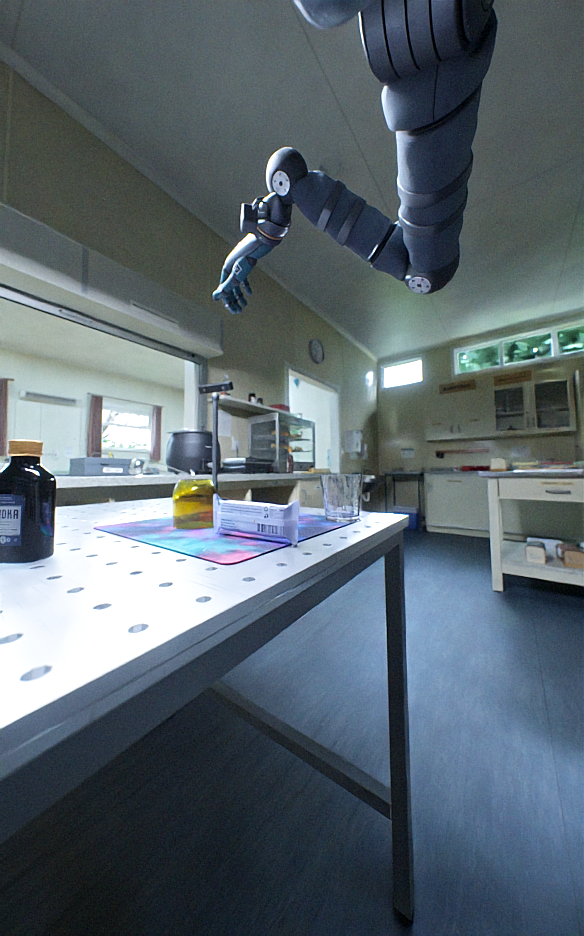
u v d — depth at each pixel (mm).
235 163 1951
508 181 2090
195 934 571
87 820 761
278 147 1857
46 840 720
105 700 146
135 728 167
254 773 876
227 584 258
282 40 1397
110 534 473
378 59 246
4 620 198
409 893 576
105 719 155
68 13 1309
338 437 4043
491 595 2103
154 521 581
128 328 1768
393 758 604
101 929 579
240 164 1958
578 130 1779
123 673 153
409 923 578
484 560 2918
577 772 870
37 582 266
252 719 829
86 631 183
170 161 1935
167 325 1802
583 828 734
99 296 1504
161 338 1903
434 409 4460
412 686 1223
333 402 4107
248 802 799
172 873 659
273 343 3005
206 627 196
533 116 1707
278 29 1362
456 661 1380
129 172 1896
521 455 4063
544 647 1483
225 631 211
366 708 1112
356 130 1769
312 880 645
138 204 1934
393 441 5155
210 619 199
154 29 1359
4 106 1422
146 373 6628
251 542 400
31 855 692
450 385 4376
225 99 1616
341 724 1043
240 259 523
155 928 579
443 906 605
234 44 1408
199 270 2304
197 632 190
